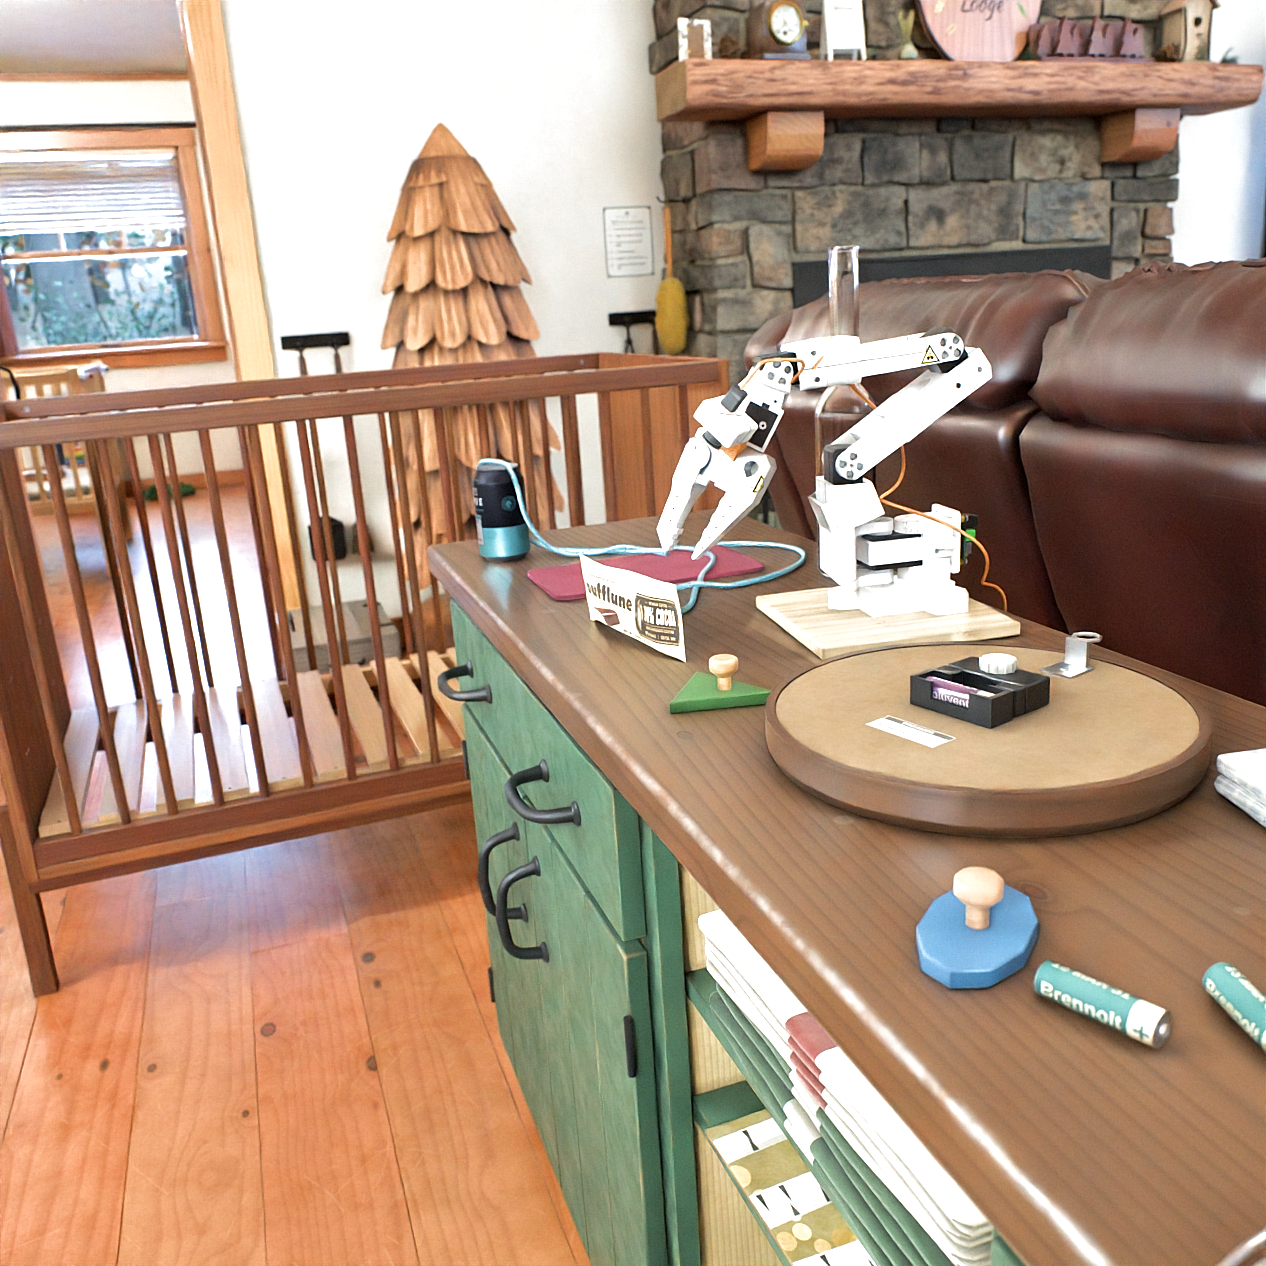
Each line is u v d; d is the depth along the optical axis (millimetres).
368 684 2510
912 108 3162
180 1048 1689
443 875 2157
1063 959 471
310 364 3307
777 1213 736
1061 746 618
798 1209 738
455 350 2954
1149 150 3498
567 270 3491
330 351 3317
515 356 3008
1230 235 4306
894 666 763
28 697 1922
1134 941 481
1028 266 3587
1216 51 4082
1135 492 992
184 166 6892
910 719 670
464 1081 1579
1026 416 1149
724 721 756
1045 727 645
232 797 1877
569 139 3396
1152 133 3460
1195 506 933
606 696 818
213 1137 1500
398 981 1825
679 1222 892
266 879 2185
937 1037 428
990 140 3433
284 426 3326
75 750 2096
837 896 531
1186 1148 366
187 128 6845
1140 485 982
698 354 3447
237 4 3018
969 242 3501
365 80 3169
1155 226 3709
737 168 3183
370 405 1771
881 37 3243
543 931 1124
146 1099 1582
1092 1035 423
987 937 475
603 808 831
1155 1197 348
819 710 693
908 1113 423
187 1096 1583
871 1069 447
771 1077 694
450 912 2023
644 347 3636
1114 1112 384
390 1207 1364
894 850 571
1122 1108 386
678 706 774
